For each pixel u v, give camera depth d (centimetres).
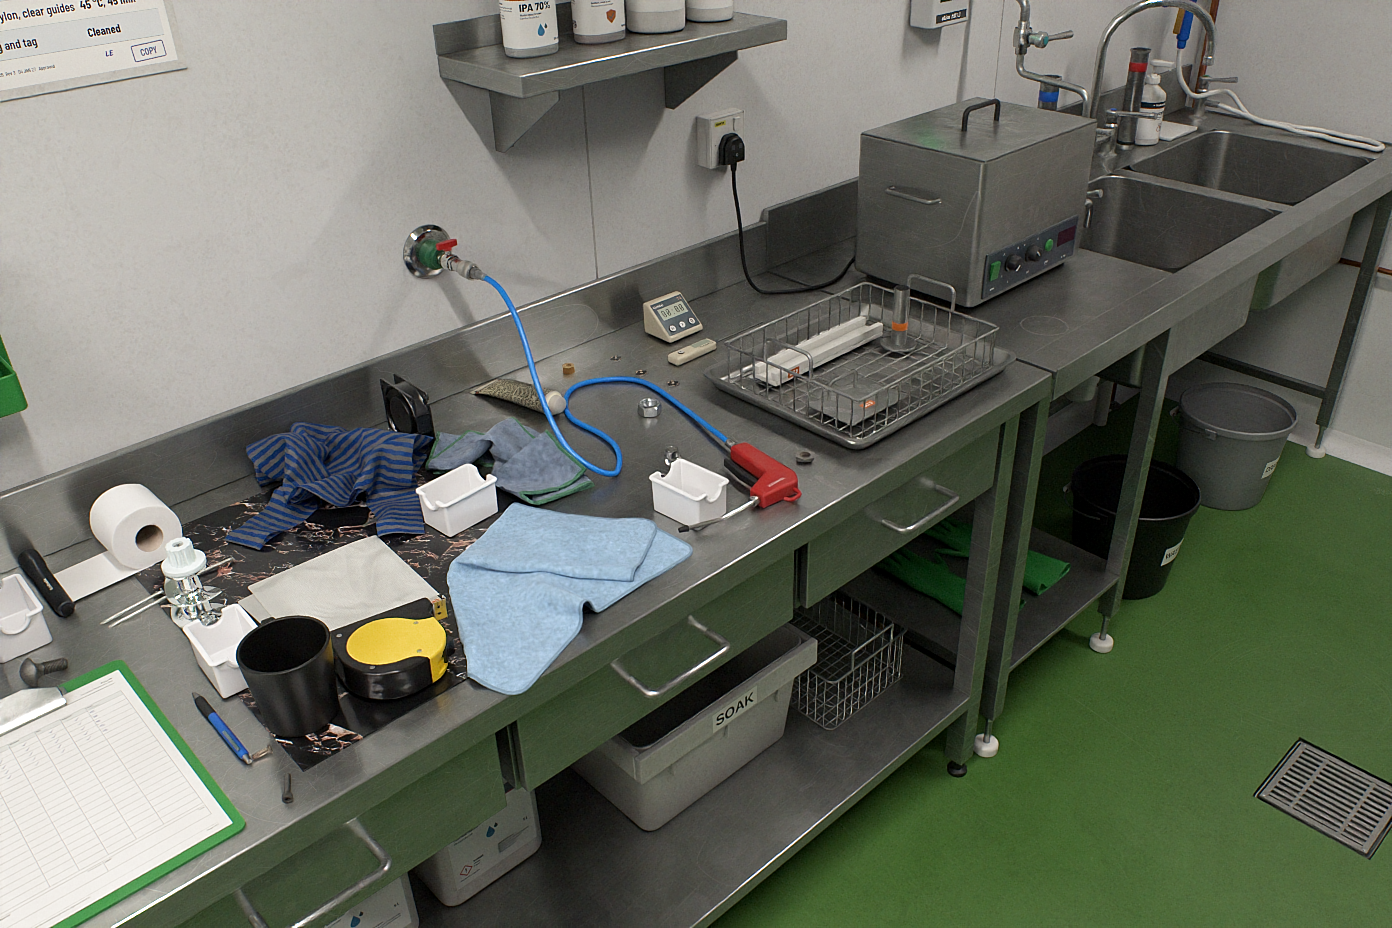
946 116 208.4
